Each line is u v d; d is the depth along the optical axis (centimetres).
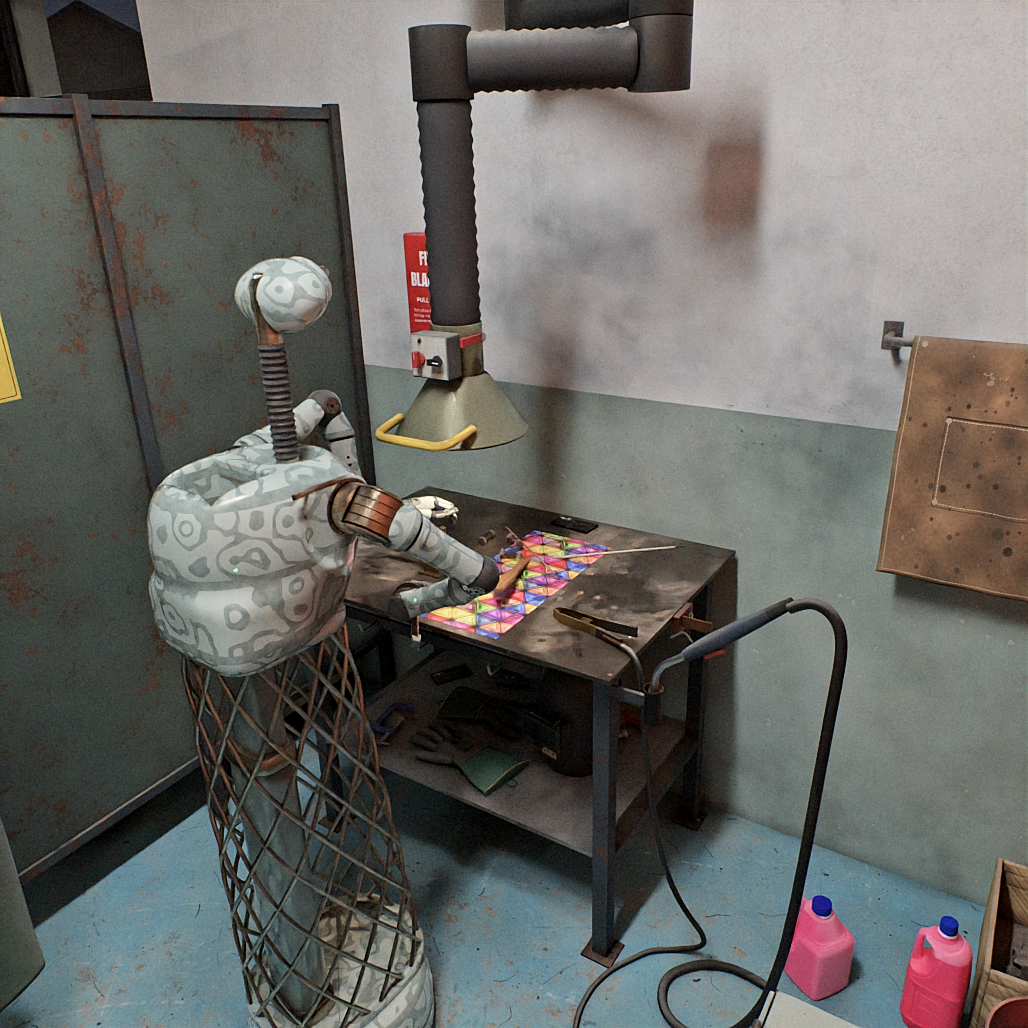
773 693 235.2
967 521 184.2
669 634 247.1
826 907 196.9
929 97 170.3
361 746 162.8
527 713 220.8
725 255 202.2
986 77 164.4
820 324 196.0
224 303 228.5
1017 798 208.5
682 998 201.5
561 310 230.5
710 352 212.2
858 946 213.1
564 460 246.3
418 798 267.1
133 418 212.6
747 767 248.1
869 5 170.5
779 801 246.1
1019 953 199.1
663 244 209.4
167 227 210.7
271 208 235.4
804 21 177.5
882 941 214.2
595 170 212.3
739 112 190.1
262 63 256.6
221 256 225.0
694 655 165.5
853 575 211.7
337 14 237.0
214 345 228.4
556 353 235.8
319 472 141.9
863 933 216.6
